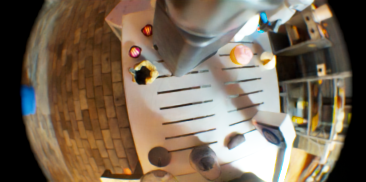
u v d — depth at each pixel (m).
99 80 1.109
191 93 0.381
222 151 0.392
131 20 0.358
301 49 0.977
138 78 0.357
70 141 1.005
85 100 1.074
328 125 0.787
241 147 0.404
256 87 0.418
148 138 0.358
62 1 0.951
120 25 0.539
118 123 1.132
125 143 1.132
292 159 1.506
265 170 0.424
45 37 0.910
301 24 0.914
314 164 1.777
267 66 0.399
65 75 1.026
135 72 0.354
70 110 1.029
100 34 1.115
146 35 0.360
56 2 0.856
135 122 0.354
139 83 0.347
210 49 0.222
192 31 0.162
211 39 0.172
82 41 1.073
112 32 1.140
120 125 1.133
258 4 0.070
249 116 0.411
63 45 1.014
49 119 0.938
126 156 1.128
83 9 1.061
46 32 0.909
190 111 0.379
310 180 1.475
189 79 0.382
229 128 0.398
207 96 0.389
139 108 0.357
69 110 1.026
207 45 0.177
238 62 0.377
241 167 0.403
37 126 0.841
